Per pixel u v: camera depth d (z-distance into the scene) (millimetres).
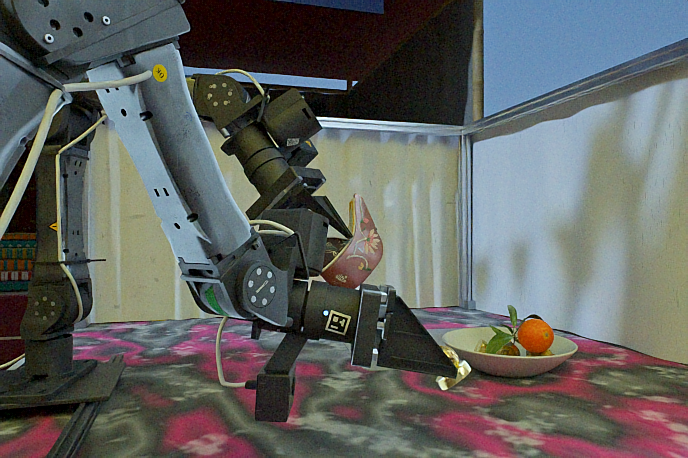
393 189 1630
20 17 290
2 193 4652
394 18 4036
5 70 294
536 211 1362
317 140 1572
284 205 672
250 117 742
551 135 1312
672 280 973
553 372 894
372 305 486
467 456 559
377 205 1629
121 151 1411
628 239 1080
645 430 632
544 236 1329
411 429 636
